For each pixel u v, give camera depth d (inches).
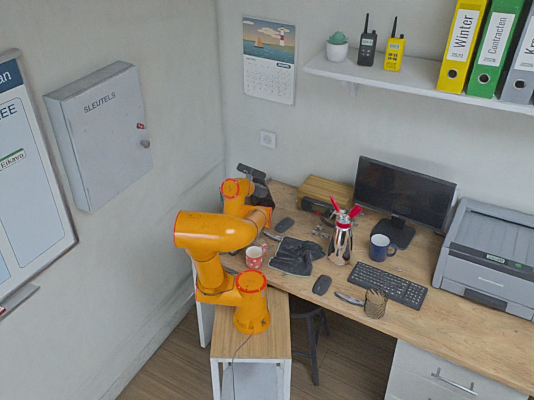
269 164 101.58
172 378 98.92
